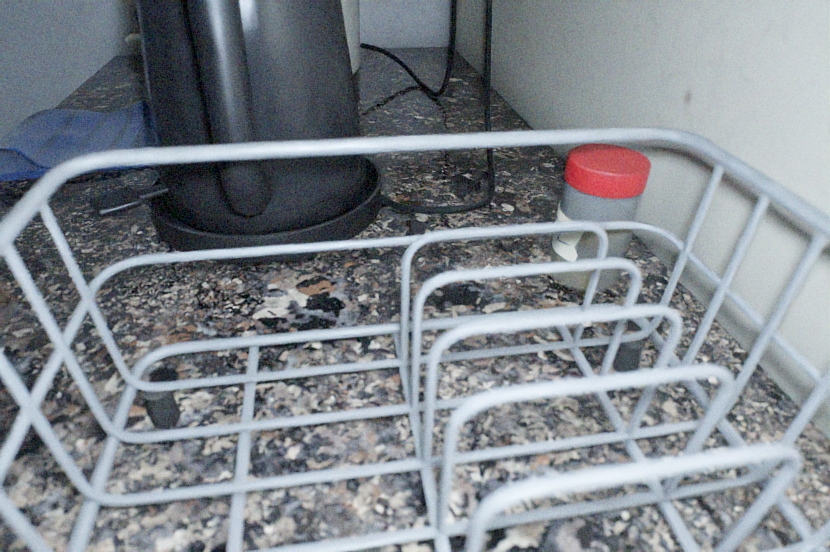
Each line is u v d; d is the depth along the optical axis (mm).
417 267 383
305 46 340
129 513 227
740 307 230
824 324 266
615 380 159
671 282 273
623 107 431
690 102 351
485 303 351
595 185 319
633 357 292
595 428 269
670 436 266
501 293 360
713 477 247
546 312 305
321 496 236
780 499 211
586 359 310
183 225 397
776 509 234
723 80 320
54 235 205
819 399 193
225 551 215
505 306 348
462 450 257
